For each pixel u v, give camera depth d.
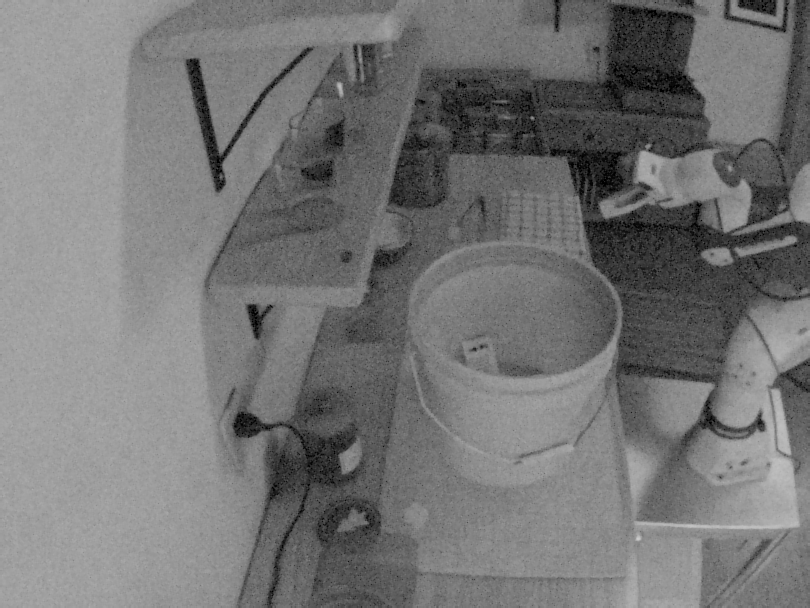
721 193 0.938
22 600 0.374
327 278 0.697
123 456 0.550
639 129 2.618
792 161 2.803
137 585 0.557
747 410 0.959
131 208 0.560
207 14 0.558
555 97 2.753
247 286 0.702
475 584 0.826
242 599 0.836
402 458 1.016
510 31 2.861
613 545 0.837
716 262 0.991
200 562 0.714
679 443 1.147
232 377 0.829
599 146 2.717
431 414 0.870
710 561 1.615
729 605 1.469
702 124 2.524
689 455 1.104
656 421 1.201
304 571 0.869
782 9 2.366
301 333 1.164
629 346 2.371
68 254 0.464
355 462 0.975
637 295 2.607
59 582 0.428
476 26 2.876
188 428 0.694
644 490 1.076
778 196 2.663
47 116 0.420
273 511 0.958
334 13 0.490
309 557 0.888
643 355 2.323
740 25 2.523
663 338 2.387
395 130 0.994
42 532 0.416
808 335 0.780
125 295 0.556
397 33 0.496
